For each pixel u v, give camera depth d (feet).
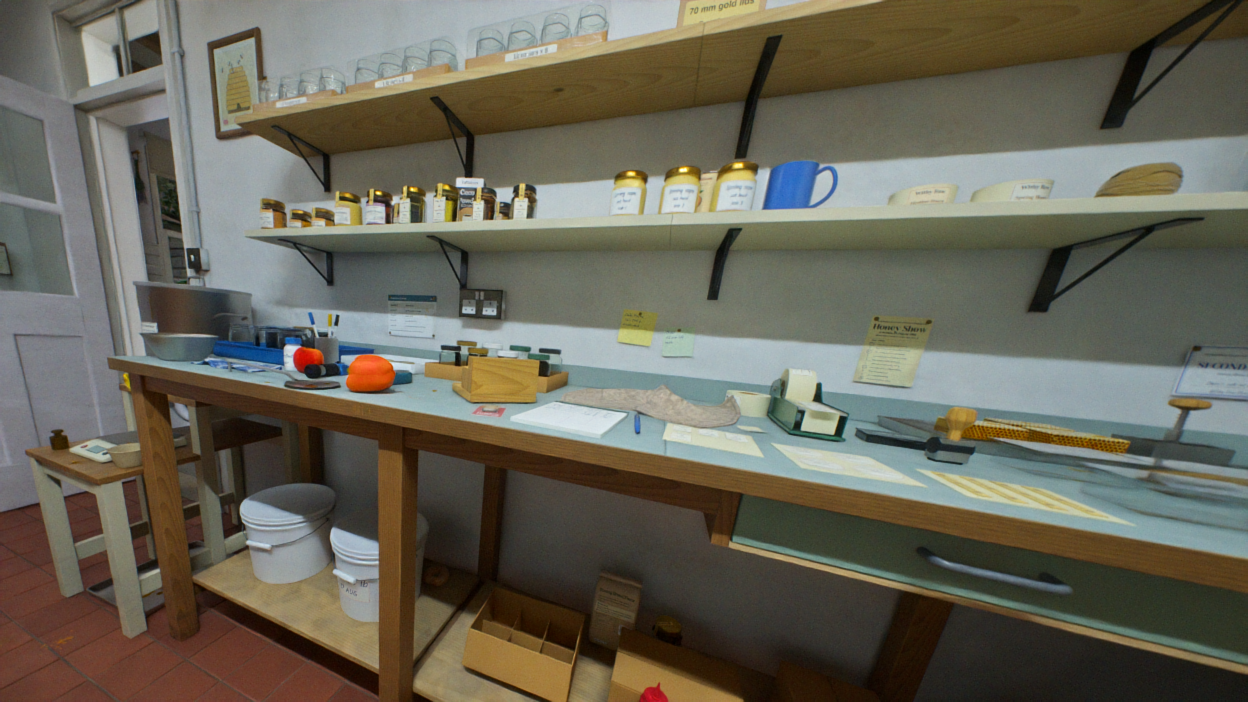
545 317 3.719
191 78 4.901
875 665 3.204
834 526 1.527
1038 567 1.318
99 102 5.811
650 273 3.288
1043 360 2.498
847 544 1.522
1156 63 2.119
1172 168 1.853
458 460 4.435
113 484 3.570
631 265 3.334
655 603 3.841
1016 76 2.316
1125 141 2.210
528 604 3.468
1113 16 1.937
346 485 5.232
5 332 5.667
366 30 3.865
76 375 6.452
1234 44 2.017
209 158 5.048
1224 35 1.994
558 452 1.778
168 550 3.662
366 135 3.787
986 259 2.510
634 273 3.337
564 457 1.771
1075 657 2.715
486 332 3.991
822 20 2.091
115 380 6.875
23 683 3.372
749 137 2.836
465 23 3.486
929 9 1.977
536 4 3.236
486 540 4.181
